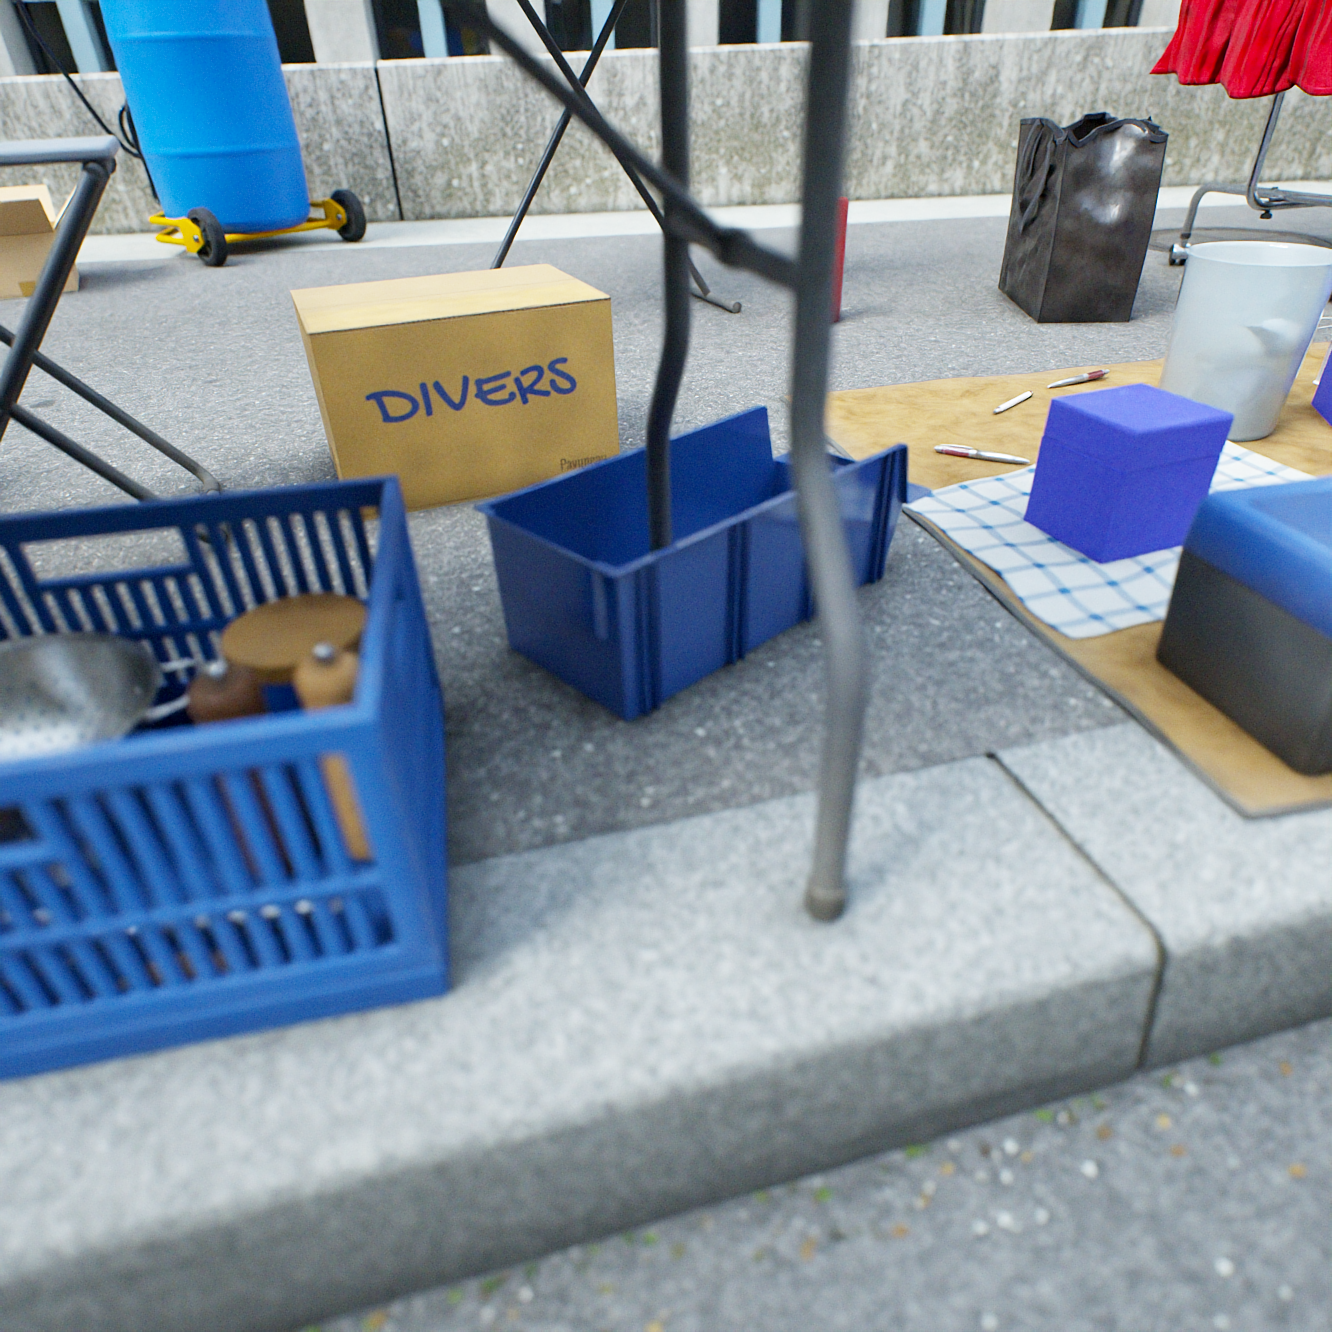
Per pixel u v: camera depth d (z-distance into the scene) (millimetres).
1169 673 872
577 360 1247
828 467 529
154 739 451
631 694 826
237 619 727
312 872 515
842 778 562
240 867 502
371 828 504
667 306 741
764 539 871
